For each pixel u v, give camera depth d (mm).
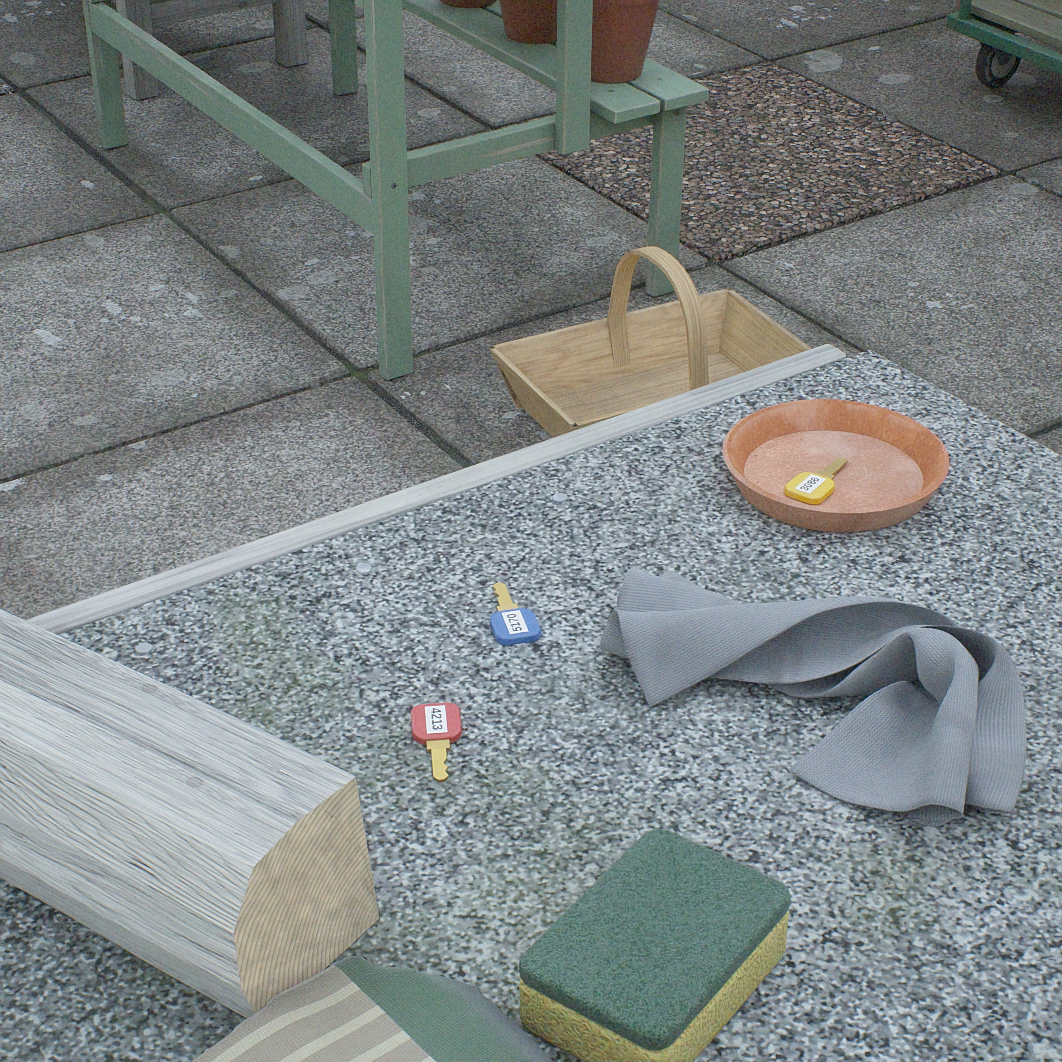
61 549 2188
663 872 728
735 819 801
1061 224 2930
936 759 789
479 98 3339
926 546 975
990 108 3319
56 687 754
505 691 876
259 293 2741
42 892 750
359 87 3380
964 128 3243
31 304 2687
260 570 962
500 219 2929
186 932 690
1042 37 3192
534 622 915
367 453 2365
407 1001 691
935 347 2601
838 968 729
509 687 879
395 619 925
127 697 748
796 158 3129
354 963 709
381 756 838
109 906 714
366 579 955
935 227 2917
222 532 2219
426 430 2429
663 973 684
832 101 3339
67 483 2304
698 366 2303
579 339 2450
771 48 3556
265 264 2796
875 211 2974
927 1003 713
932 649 824
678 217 2663
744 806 808
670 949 694
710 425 1082
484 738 848
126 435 2395
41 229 2893
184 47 3542
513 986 723
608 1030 673
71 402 2462
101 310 2673
